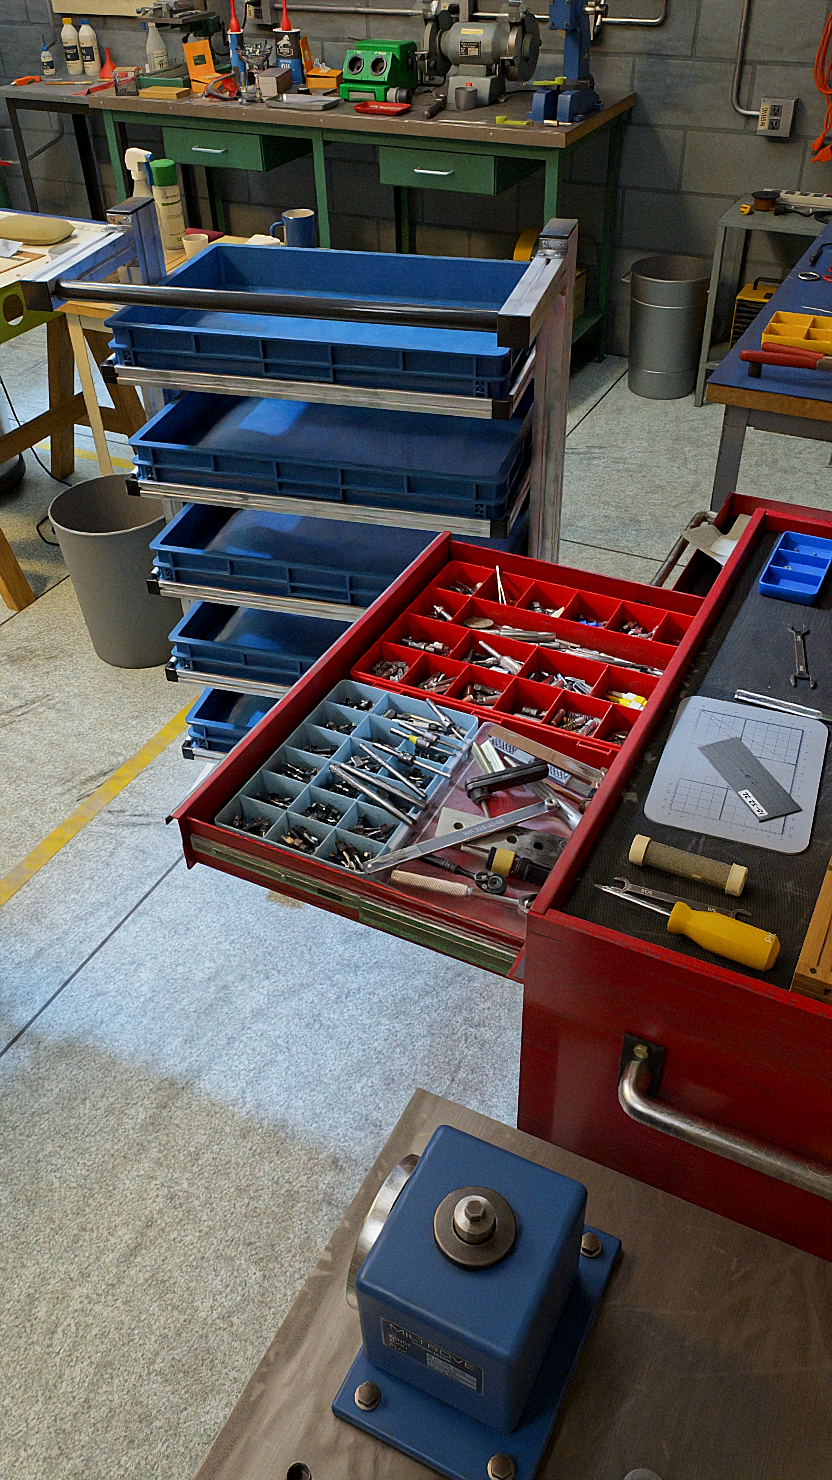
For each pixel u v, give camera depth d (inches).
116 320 65.05
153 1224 68.22
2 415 136.19
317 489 67.88
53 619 119.77
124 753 102.42
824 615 45.45
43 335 185.17
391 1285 26.81
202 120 153.02
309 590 72.80
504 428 75.21
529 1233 27.69
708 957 32.27
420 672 50.96
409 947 84.21
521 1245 27.47
